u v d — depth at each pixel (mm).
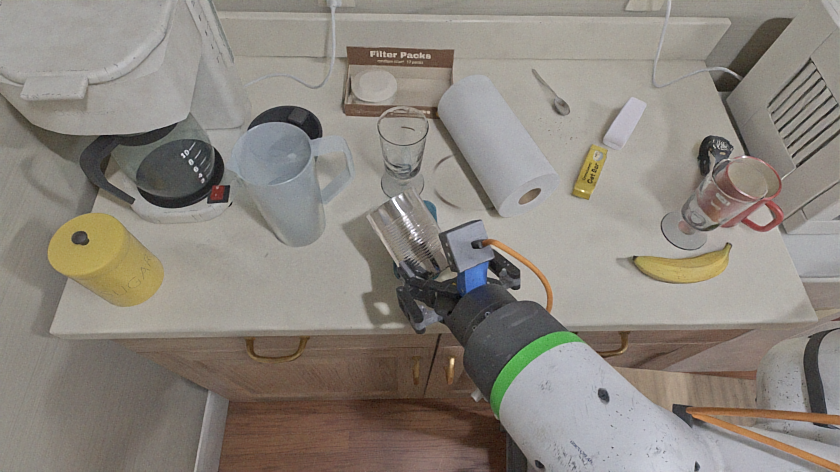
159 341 821
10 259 681
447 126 823
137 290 678
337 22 892
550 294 457
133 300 689
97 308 701
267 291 722
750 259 777
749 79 941
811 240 869
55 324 687
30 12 531
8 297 677
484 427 1488
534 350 386
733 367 1490
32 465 719
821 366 528
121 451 947
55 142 771
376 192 814
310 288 727
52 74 490
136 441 1001
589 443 323
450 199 813
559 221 799
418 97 919
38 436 731
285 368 1035
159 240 757
